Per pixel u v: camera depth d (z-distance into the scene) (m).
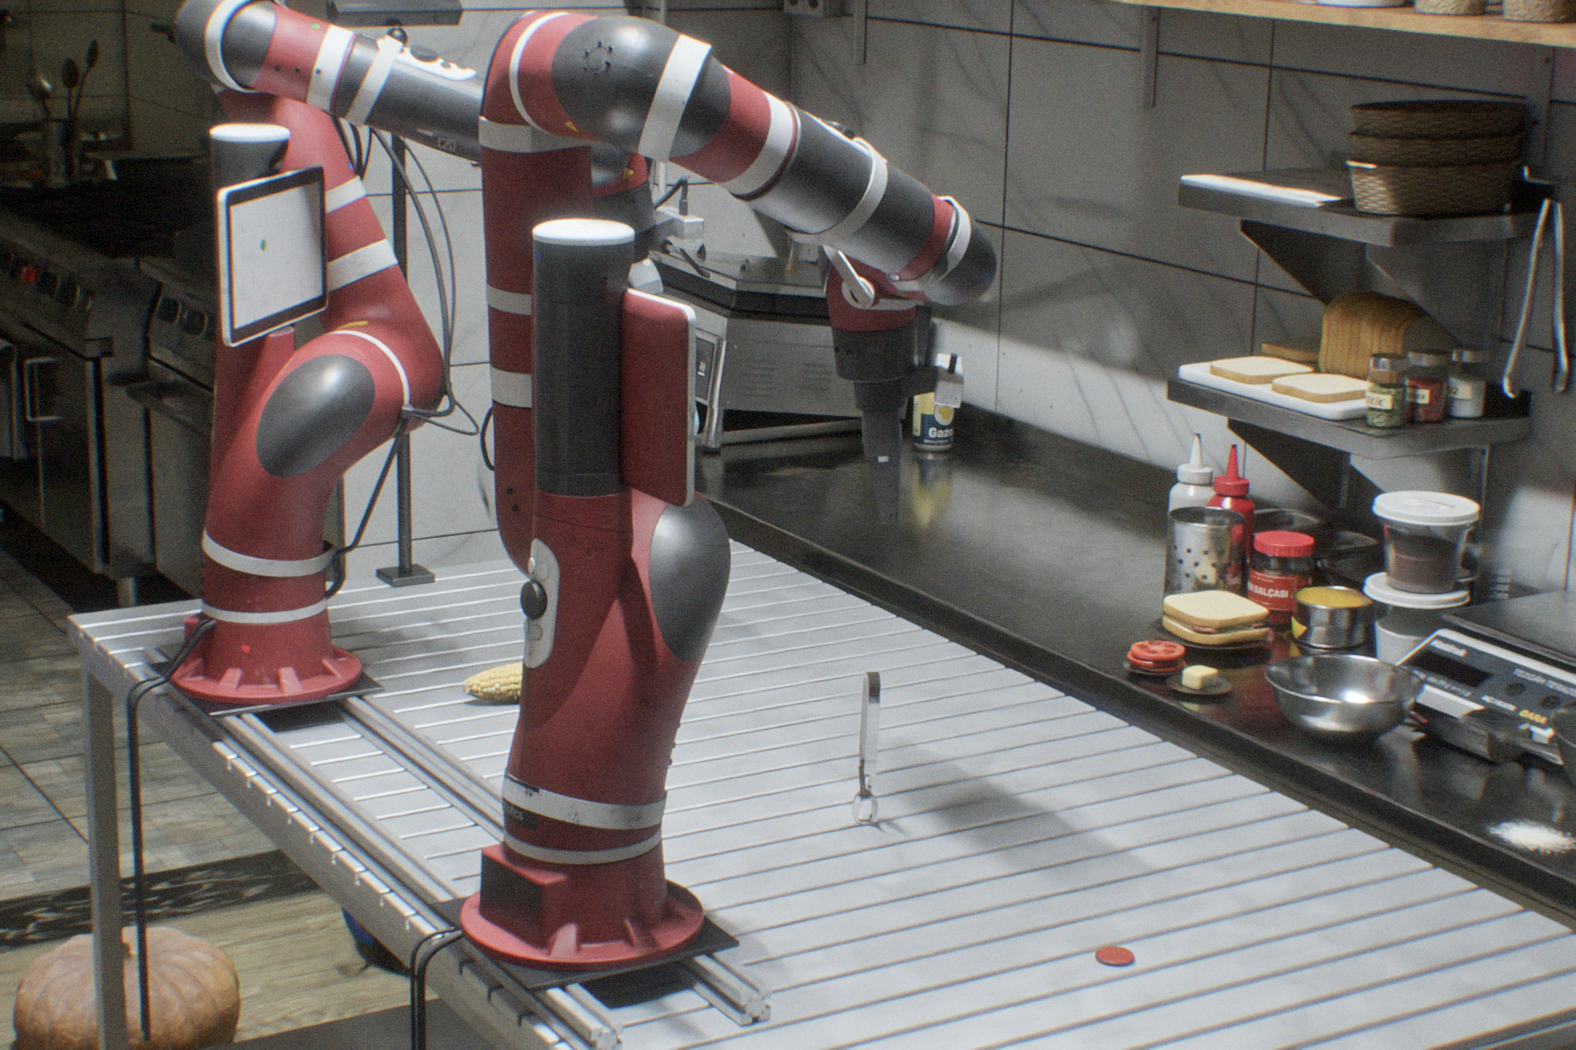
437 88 2.776
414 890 2.402
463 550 4.588
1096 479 3.990
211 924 4.445
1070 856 2.553
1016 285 4.132
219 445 2.831
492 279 2.311
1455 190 3.096
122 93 7.879
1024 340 4.130
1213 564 3.374
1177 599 3.224
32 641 5.964
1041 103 4.022
